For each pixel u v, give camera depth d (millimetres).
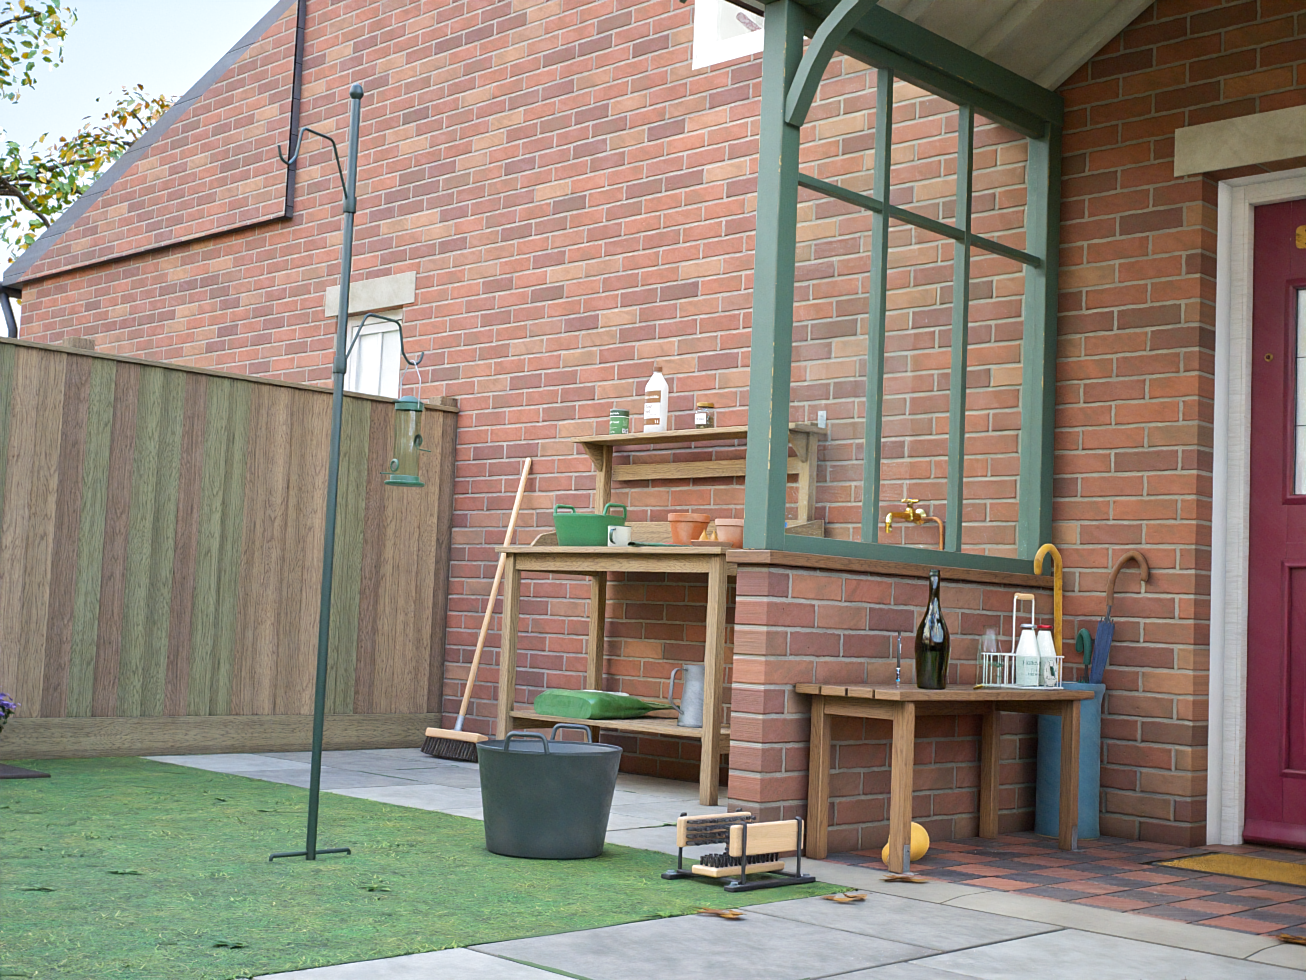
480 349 7364
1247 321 5090
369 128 8120
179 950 2855
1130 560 5063
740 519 5882
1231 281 5130
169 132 9422
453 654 7308
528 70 7300
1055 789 4931
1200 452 4958
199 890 3451
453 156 7626
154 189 9487
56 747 6042
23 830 4202
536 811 4085
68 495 6105
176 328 9274
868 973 2918
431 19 7840
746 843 3775
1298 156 4799
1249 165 4909
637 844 4453
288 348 8455
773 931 3278
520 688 6977
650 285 6641
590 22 7037
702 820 3902
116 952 2816
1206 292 5011
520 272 7216
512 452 7148
